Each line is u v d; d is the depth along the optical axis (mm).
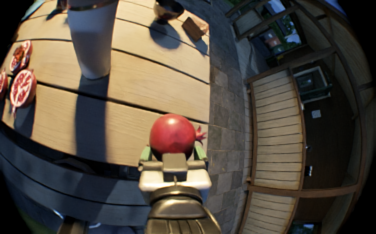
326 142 1568
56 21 124
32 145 371
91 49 127
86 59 142
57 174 281
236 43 2386
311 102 2179
